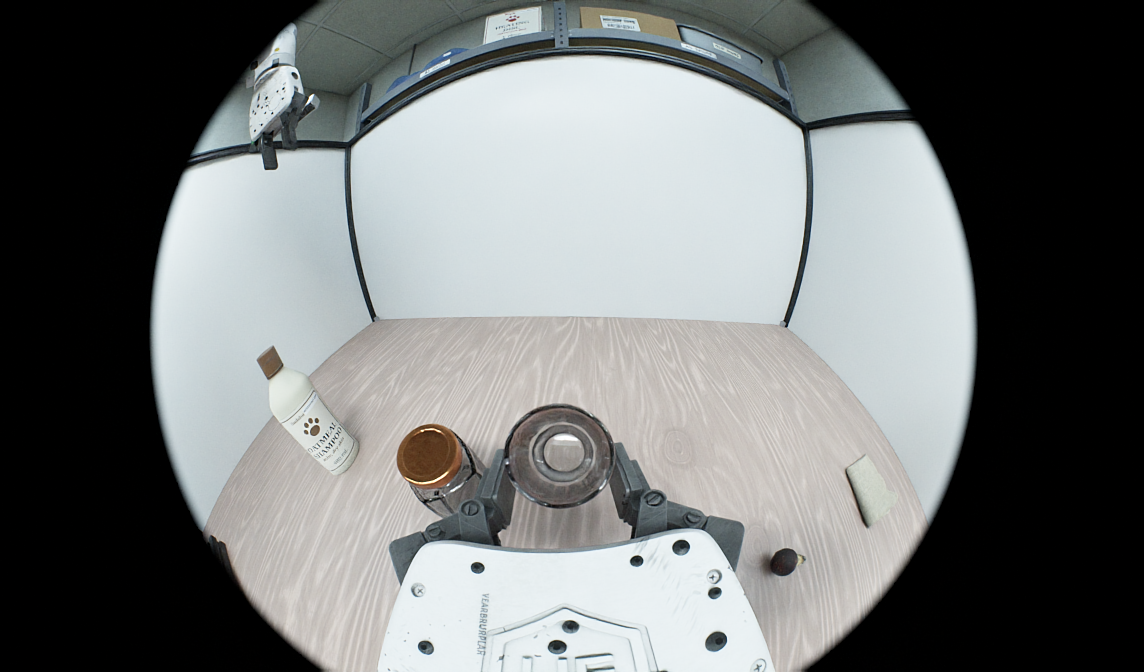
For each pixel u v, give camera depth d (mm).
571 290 522
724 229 386
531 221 442
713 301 489
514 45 190
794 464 132
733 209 353
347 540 66
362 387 310
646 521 56
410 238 469
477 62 250
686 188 356
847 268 172
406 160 341
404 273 527
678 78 184
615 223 428
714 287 469
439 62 189
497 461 96
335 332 433
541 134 327
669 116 261
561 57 191
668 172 344
